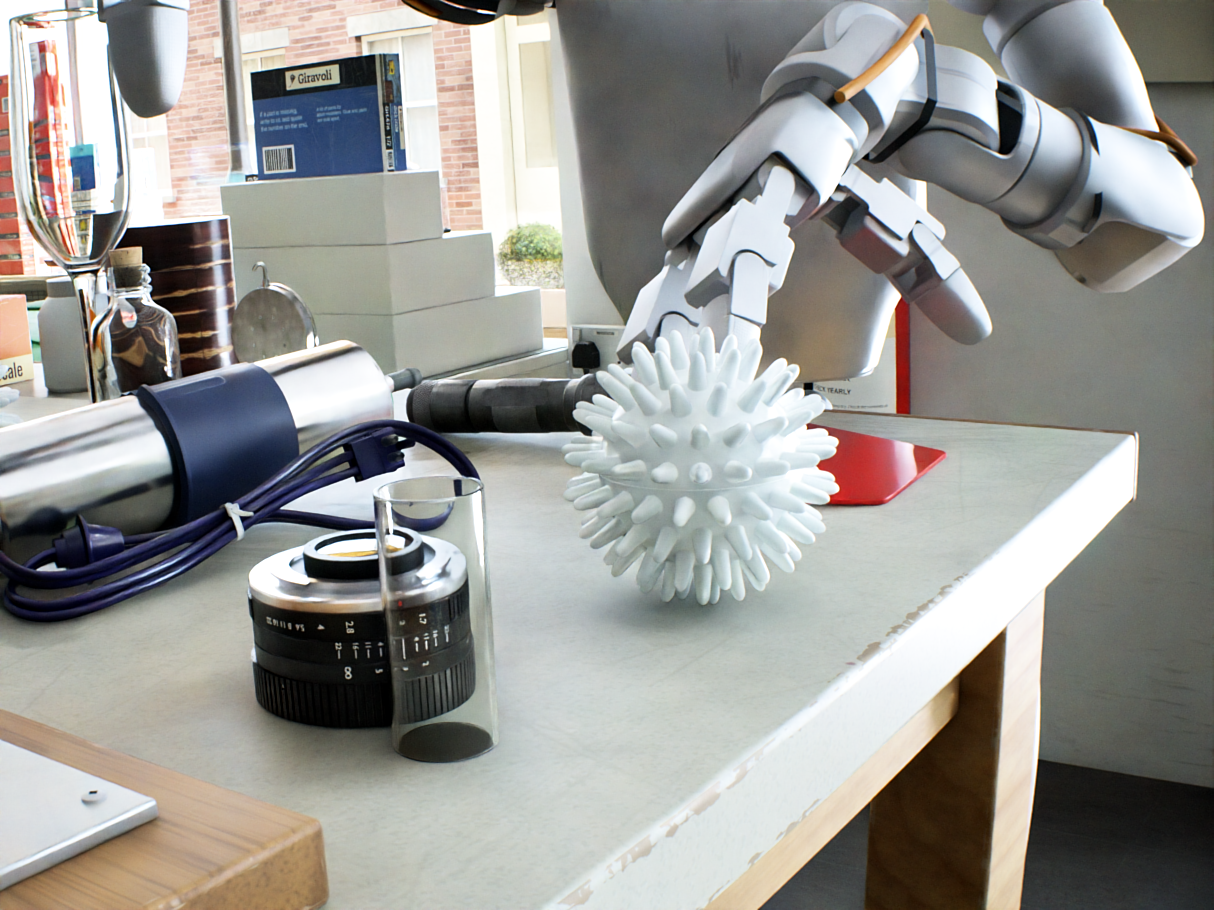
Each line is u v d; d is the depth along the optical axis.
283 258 2.375
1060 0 0.693
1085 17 0.687
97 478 0.484
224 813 0.259
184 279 0.837
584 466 0.393
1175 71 1.789
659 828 0.282
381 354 2.281
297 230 2.341
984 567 0.429
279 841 0.248
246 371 0.534
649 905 0.281
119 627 0.431
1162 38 1.789
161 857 0.243
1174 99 1.814
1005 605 0.450
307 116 2.340
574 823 0.285
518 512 0.535
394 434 0.501
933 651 0.397
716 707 0.338
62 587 0.452
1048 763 2.129
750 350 0.394
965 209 2.055
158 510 0.503
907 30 0.593
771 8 0.720
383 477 0.609
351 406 0.546
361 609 0.336
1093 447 0.570
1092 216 0.628
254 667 0.360
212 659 0.397
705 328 0.406
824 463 0.562
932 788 0.603
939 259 0.585
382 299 2.256
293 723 0.348
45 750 0.293
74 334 0.907
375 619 0.337
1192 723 1.972
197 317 0.844
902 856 0.618
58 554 0.461
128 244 0.833
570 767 0.311
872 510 0.501
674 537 0.389
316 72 2.306
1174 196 0.646
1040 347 2.025
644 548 0.405
